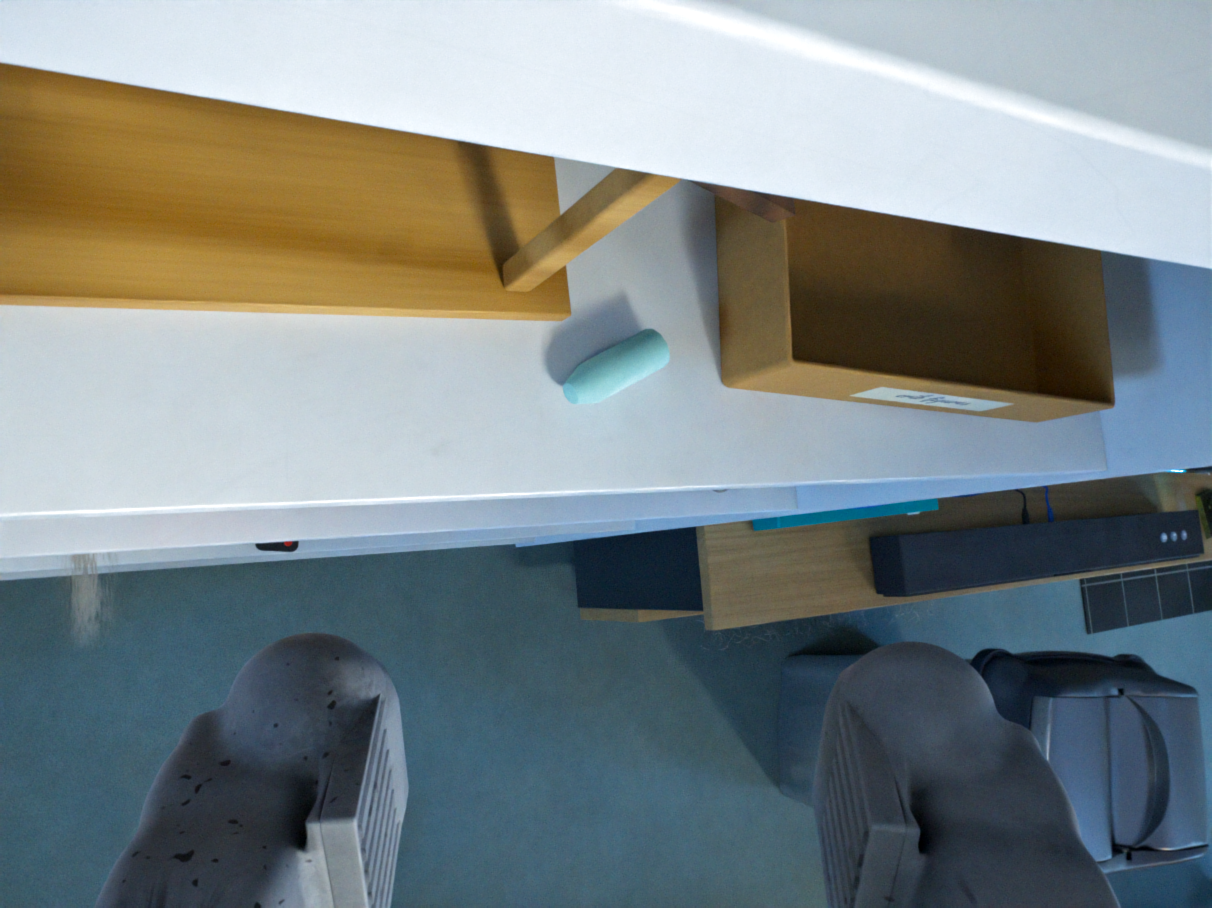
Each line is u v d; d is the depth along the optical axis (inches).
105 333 11.65
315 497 12.71
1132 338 21.83
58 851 42.09
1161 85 2.66
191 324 12.18
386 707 6.53
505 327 14.55
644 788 58.01
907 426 18.99
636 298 15.92
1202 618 93.27
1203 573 94.18
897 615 71.29
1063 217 3.16
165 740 44.86
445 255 13.76
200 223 12.04
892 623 70.95
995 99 2.26
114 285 11.42
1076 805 45.37
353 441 13.08
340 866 5.57
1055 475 23.69
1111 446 22.35
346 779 5.70
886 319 18.91
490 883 52.17
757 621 42.28
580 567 52.92
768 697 63.93
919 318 19.44
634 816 57.39
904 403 18.44
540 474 14.53
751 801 62.06
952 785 5.88
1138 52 2.62
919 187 2.77
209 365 12.23
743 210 16.22
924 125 2.35
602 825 56.20
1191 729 51.29
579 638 57.06
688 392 16.22
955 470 19.57
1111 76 2.53
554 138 2.25
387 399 13.42
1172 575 91.23
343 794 5.59
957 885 5.22
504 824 53.04
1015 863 5.32
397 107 2.04
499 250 14.24
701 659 61.49
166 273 11.75
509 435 14.34
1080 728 46.27
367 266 13.12
